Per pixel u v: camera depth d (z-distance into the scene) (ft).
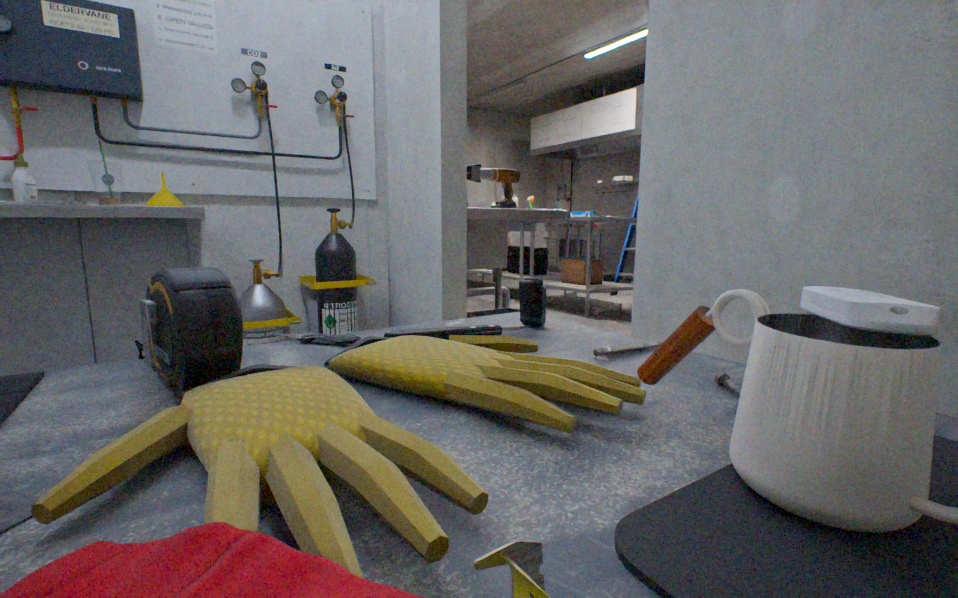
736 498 0.671
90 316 5.880
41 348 5.630
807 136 2.518
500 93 23.412
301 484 0.578
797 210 2.586
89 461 0.665
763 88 2.686
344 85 7.062
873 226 2.307
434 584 0.528
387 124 7.430
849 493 0.569
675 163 3.196
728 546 0.571
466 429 0.924
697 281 3.124
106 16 5.281
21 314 5.496
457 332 1.632
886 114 2.232
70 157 5.503
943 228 2.095
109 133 5.665
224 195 6.456
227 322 1.041
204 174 6.243
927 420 0.562
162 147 5.894
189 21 5.945
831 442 0.574
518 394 0.907
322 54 6.841
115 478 0.672
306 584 0.400
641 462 0.798
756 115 2.729
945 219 2.088
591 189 27.299
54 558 0.567
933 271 2.134
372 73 7.263
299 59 6.685
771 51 2.636
